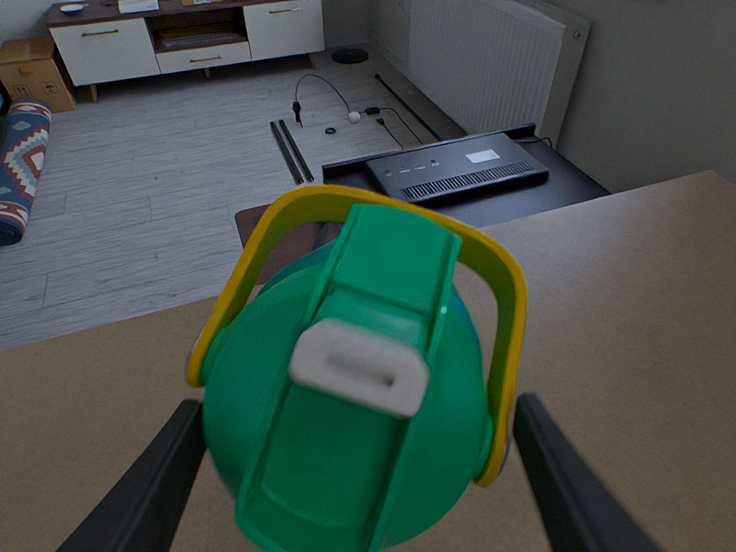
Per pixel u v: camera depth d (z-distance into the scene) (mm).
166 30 3014
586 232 722
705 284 640
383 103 2817
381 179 1355
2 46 2742
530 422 105
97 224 2021
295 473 106
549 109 1756
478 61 2066
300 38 2992
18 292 1738
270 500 105
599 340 576
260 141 2513
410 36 2615
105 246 1916
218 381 105
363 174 1434
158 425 505
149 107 2829
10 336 1590
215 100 2885
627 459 470
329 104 2820
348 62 3254
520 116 1897
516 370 122
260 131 2593
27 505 449
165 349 577
